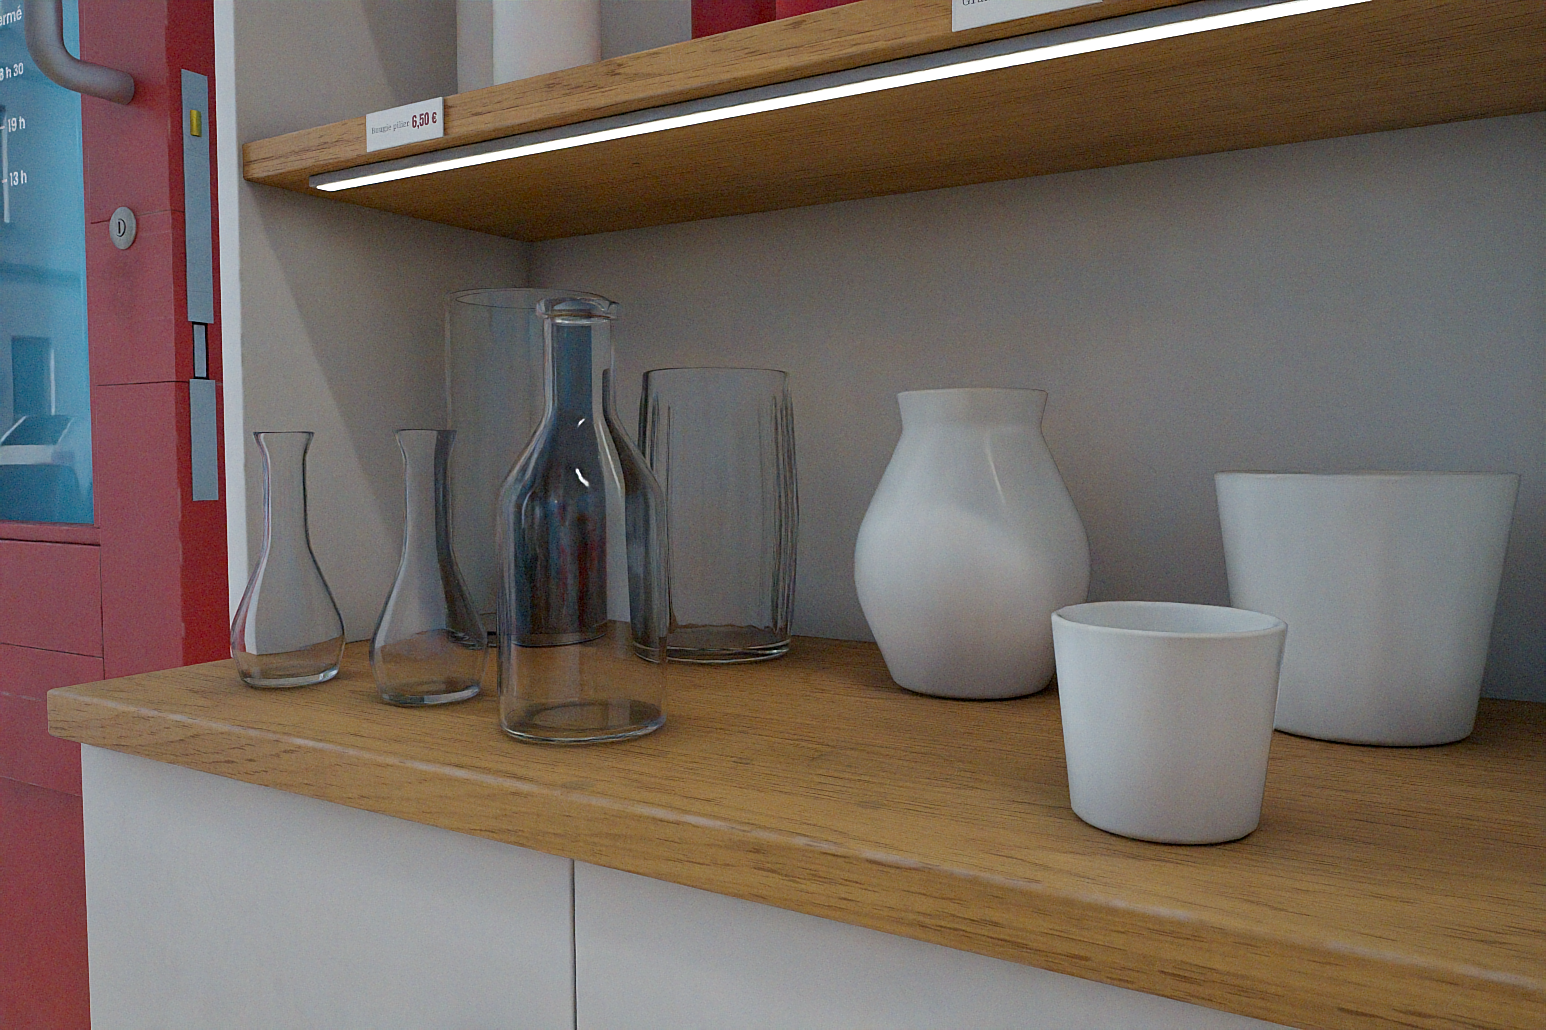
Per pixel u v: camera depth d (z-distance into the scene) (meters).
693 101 0.577
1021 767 0.494
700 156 0.691
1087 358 0.734
